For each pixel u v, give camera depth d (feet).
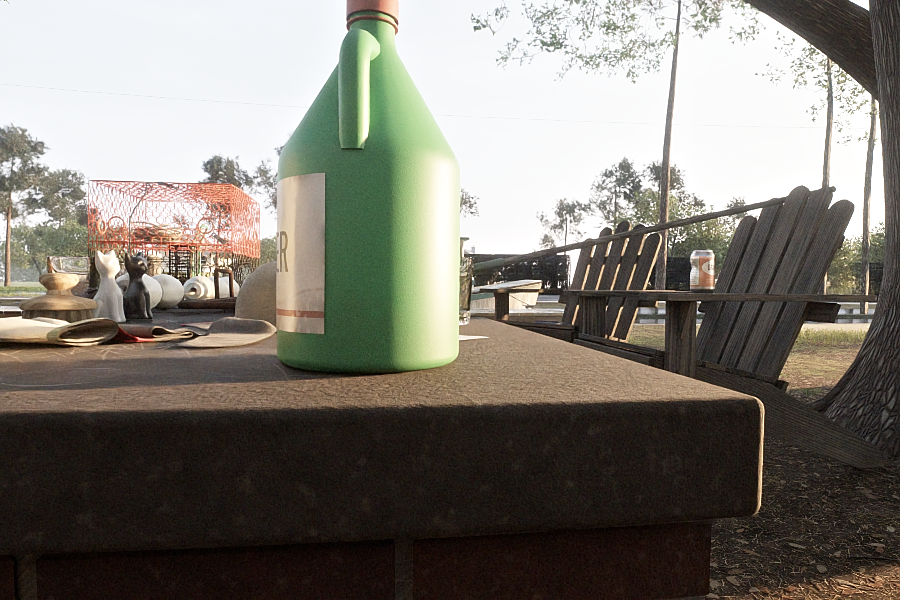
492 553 1.074
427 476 0.960
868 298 5.400
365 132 1.246
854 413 6.892
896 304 6.987
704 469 1.038
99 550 0.891
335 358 1.260
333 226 1.252
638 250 9.823
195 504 0.903
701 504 1.039
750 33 32.258
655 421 1.020
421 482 0.958
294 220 1.297
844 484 5.246
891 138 7.217
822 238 5.828
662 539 1.127
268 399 1.001
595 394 1.080
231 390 1.080
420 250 1.300
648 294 5.107
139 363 1.420
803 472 5.601
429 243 1.316
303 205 1.279
